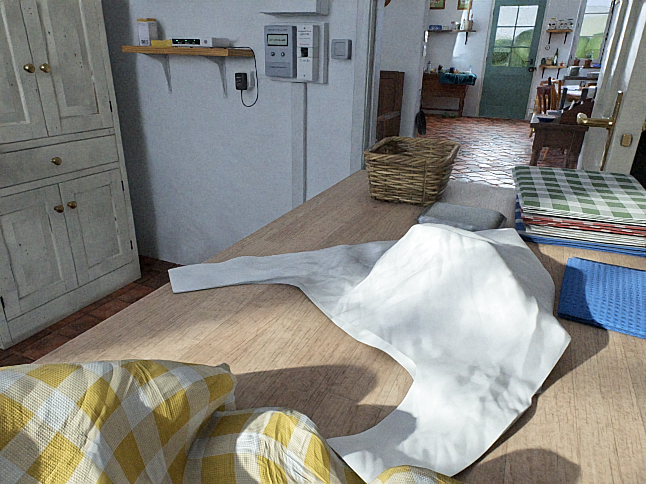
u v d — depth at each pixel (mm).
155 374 270
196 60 2164
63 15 1864
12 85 1736
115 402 248
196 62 2168
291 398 341
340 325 432
